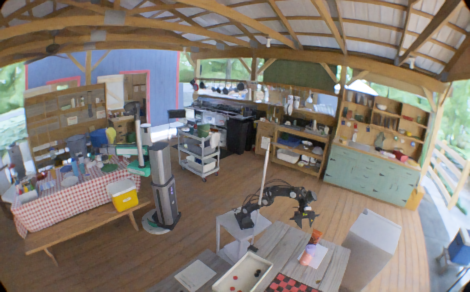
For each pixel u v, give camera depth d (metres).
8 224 1.107
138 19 2.058
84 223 1.481
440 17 0.482
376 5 1.661
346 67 3.253
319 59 3.542
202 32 3.056
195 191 3.138
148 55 5.590
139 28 3.930
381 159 2.724
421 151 2.325
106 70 4.586
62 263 1.197
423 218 2.126
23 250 0.966
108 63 4.557
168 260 1.759
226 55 5.020
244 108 5.047
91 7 1.427
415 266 1.274
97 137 3.478
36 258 1.018
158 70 6.117
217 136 3.263
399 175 2.515
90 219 1.565
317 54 3.534
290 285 0.914
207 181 3.476
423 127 2.379
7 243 0.828
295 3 2.536
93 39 2.369
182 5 2.511
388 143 2.993
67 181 1.633
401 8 1.351
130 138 4.263
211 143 3.168
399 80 2.682
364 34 2.546
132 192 1.896
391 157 2.681
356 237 1.173
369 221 1.295
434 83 1.991
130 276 1.431
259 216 1.623
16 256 0.798
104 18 1.655
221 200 2.962
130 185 1.915
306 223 2.485
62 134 3.171
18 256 0.826
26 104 2.100
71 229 1.332
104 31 2.476
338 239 2.120
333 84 3.699
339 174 3.333
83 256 1.439
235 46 5.230
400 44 2.066
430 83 2.062
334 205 2.872
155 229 2.133
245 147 4.997
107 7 2.985
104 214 1.703
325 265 1.040
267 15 3.209
